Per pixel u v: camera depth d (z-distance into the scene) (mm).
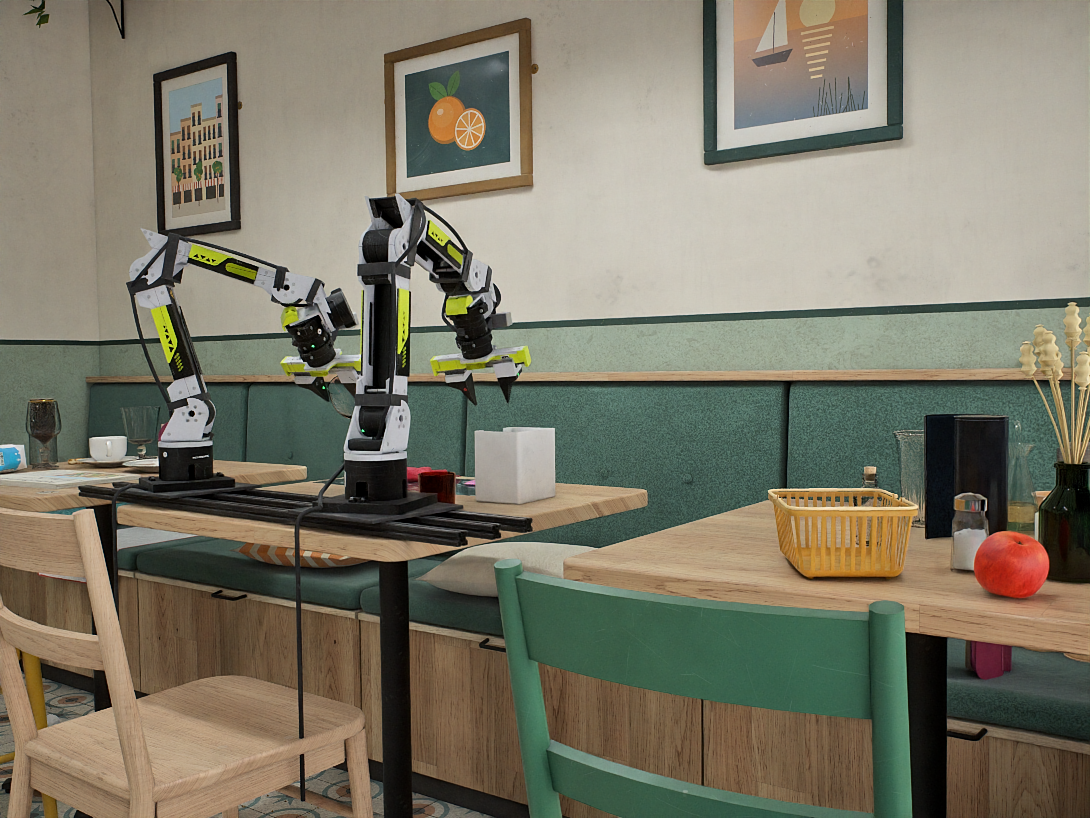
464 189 2755
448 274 1794
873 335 2162
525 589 863
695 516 2324
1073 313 1094
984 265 2030
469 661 2241
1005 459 1311
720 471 2293
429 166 2841
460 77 2764
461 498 1874
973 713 1625
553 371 2639
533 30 2630
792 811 770
